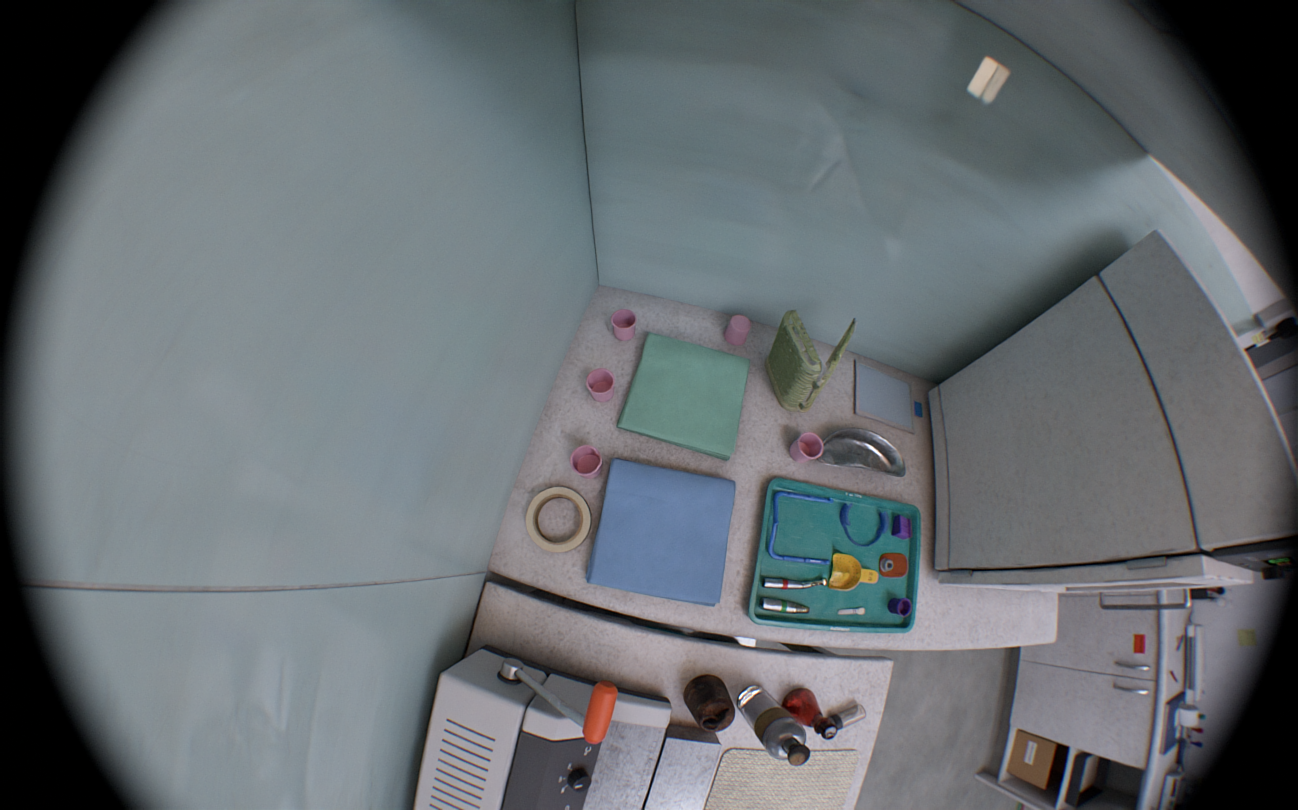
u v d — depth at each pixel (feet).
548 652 1.418
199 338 0.248
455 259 0.823
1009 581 1.072
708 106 1.033
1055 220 0.813
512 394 1.458
